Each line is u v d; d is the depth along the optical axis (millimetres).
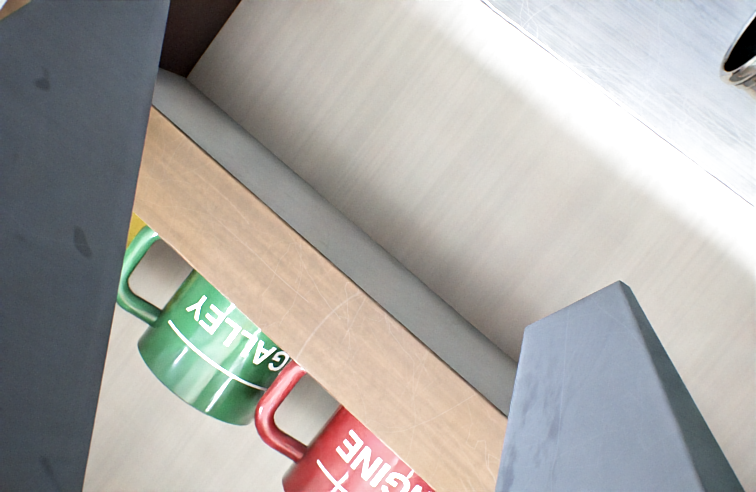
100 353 58
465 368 686
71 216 62
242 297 699
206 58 871
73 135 66
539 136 790
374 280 724
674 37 742
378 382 669
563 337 118
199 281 754
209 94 869
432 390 659
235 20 866
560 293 778
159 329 762
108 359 881
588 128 780
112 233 64
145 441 867
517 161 793
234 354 745
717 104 731
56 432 53
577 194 779
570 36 762
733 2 732
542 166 788
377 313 672
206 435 852
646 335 113
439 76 814
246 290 698
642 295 762
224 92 865
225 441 847
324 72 841
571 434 113
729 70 562
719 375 744
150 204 722
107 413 878
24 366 54
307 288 686
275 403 732
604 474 109
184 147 717
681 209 758
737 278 744
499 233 794
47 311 57
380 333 670
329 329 680
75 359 56
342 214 825
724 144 728
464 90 808
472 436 650
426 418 659
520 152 793
